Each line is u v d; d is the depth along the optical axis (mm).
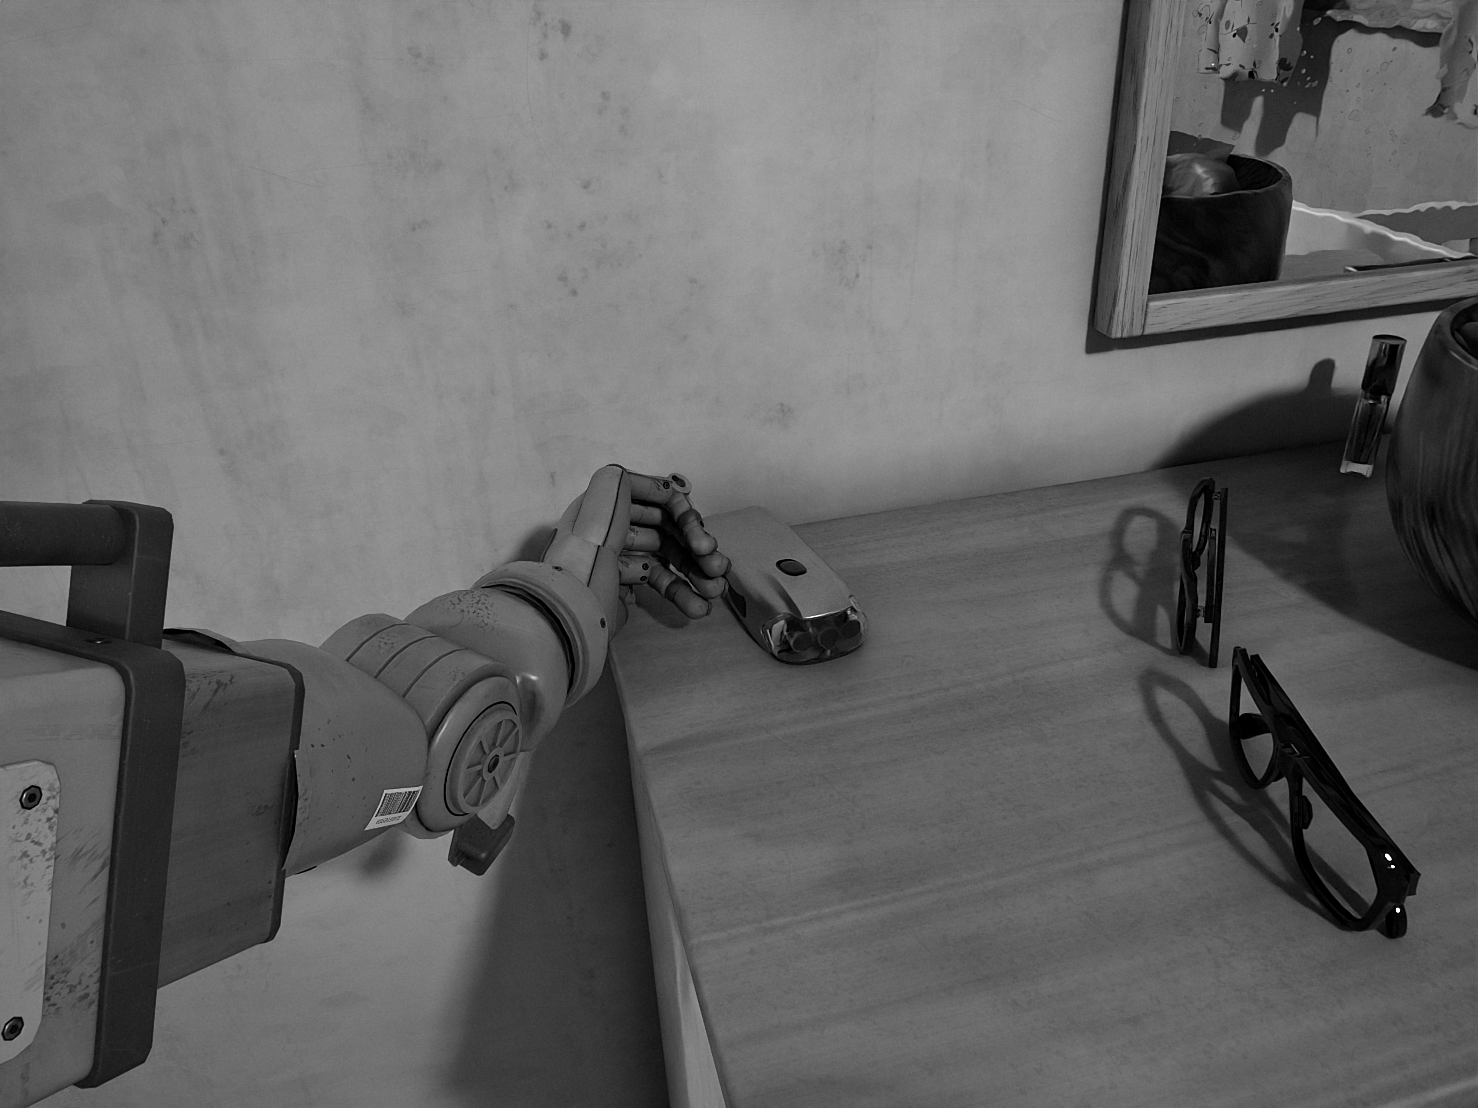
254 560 640
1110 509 698
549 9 540
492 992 854
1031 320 685
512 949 837
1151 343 714
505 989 855
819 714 531
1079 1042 371
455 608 434
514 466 651
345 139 546
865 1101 356
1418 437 527
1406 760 484
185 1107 837
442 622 430
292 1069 844
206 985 784
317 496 631
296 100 533
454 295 596
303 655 328
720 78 575
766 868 446
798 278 637
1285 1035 368
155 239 547
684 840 462
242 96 526
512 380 626
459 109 552
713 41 565
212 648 298
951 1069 364
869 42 583
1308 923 409
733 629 598
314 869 757
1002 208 646
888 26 582
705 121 583
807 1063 369
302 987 806
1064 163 641
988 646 574
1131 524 680
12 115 507
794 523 715
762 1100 358
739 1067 368
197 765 260
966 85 606
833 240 631
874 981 396
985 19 591
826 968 402
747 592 590
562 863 807
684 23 558
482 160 566
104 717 223
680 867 449
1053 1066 363
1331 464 740
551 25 544
